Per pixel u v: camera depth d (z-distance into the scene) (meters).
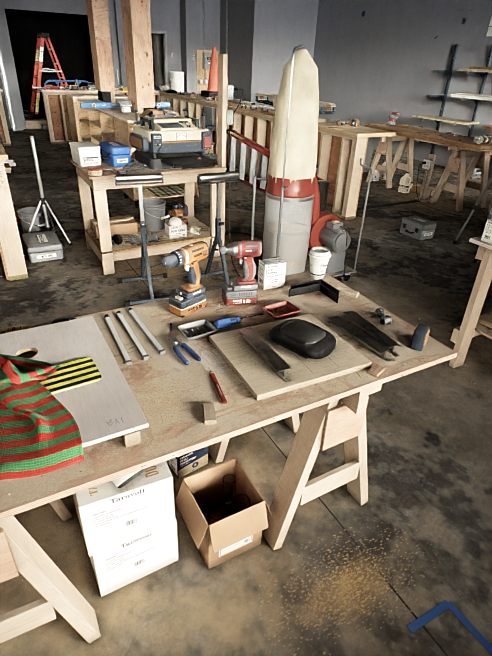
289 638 1.459
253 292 1.735
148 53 5.316
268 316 1.682
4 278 3.670
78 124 7.158
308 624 1.498
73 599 1.337
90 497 1.347
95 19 6.386
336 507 1.896
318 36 10.746
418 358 1.477
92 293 3.500
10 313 3.188
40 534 1.740
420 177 7.628
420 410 2.452
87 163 3.673
